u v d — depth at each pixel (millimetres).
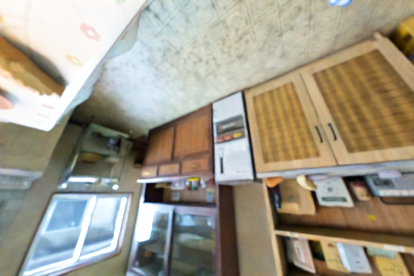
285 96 1010
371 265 790
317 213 993
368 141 684
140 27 799
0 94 330
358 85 783
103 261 1722
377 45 797
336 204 864
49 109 410
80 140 1806
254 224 1206
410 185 742
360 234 795
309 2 703
